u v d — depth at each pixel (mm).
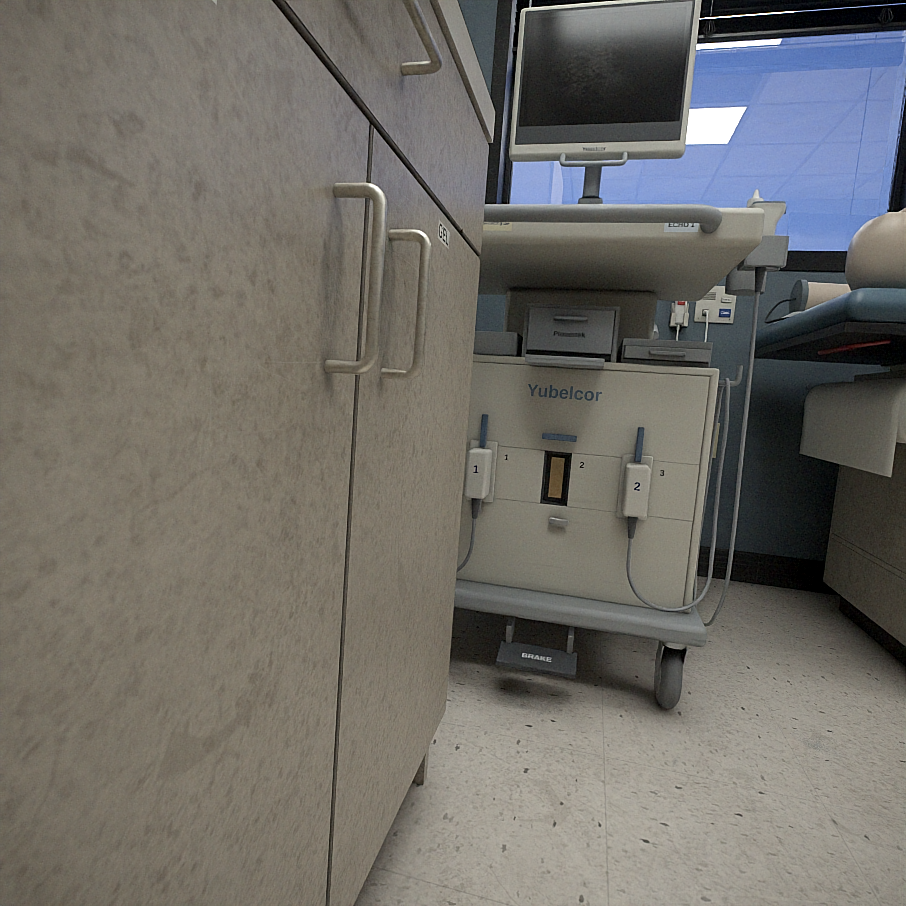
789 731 999
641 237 902
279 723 329
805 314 1274
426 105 473
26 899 179
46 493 172
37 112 159
